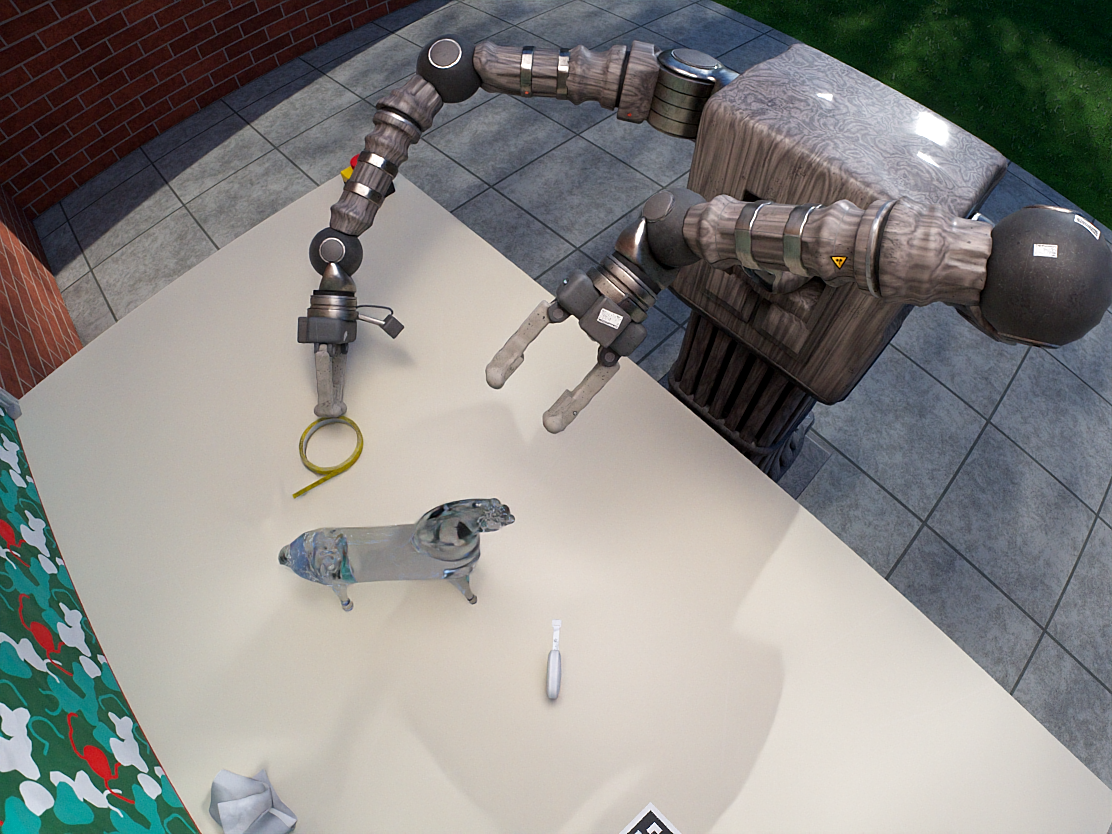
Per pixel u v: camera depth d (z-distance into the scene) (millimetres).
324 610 710
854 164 569
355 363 883
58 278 1974
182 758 619
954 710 636
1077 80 2696
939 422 1630
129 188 2208
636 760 628
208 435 828
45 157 2038
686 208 490
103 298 1910
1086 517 1475
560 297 522
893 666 666
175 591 718
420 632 698
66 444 823
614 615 707
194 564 736
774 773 616
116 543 747
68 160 2126
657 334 1782
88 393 868
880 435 1613
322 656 683
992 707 634
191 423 838
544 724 648
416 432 827
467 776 621
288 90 2487
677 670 675
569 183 2107
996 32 2907
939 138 599
